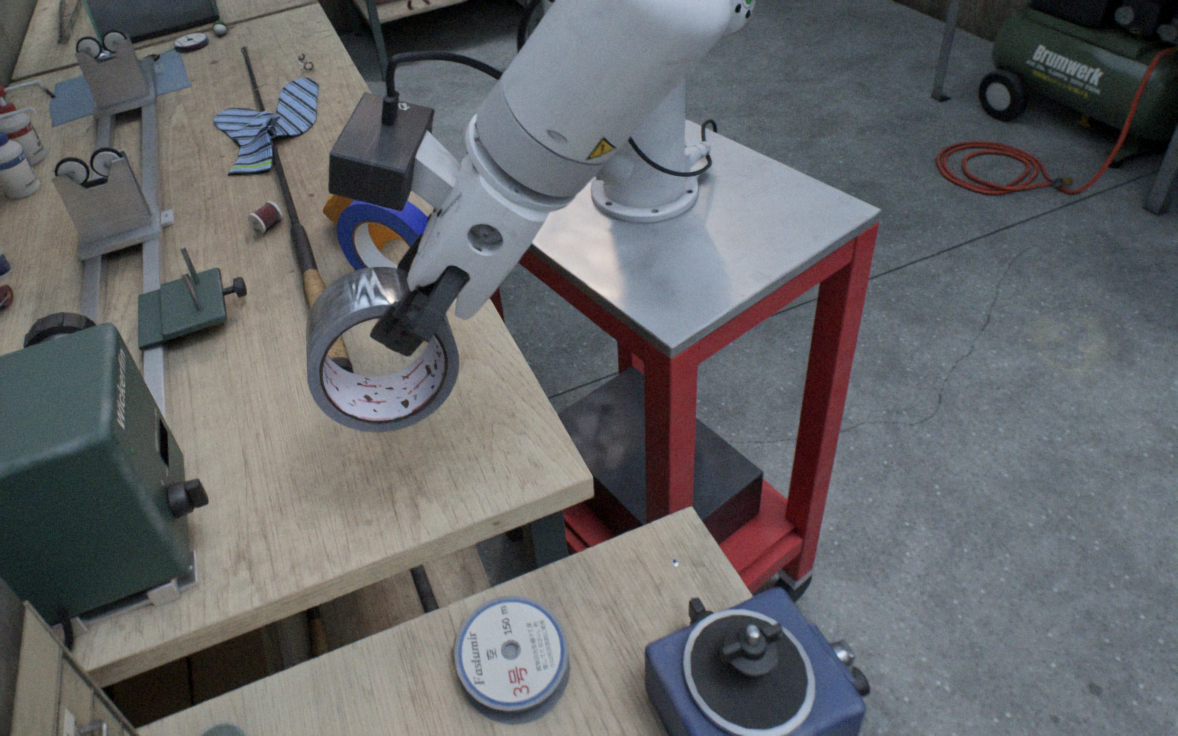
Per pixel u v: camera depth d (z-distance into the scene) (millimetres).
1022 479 1457
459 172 496
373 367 801
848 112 2531
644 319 809
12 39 1697
